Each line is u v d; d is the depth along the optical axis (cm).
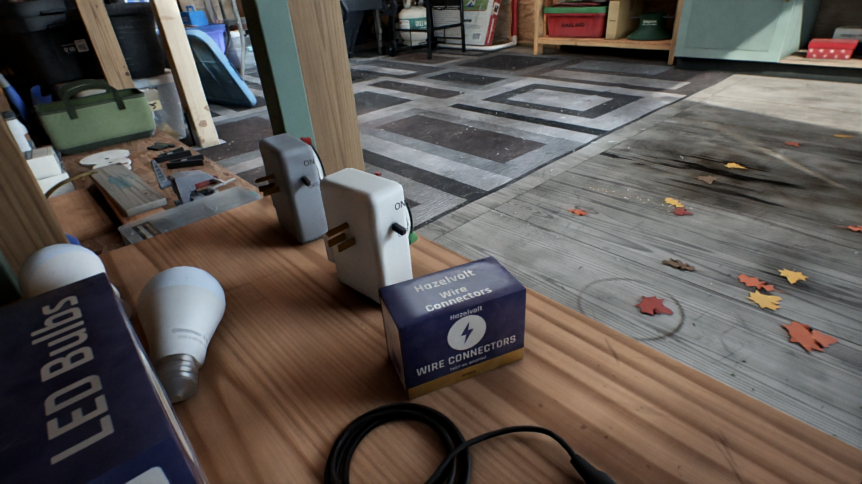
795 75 272.1
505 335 30.0
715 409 27.2
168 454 13.7
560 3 380.5
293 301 39.5
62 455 13.3
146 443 13.4
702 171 164.8
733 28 279.7
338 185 35.1
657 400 28.1
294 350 34.2
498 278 30.0
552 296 108.4
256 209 56.7
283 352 34.1
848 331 92.0
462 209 151.7
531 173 174.3
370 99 300.7
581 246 126.7
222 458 26.7
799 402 78.5
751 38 275.0
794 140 185.3
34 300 20.3
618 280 112.0
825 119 205.1
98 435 13.8
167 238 51.5
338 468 25.3
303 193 45.4
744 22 274.6
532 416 27.7
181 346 30.7
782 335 92.3
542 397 28.9
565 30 386.2
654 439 25.8
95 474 12.6
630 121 220.7
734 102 238.2
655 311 100.8
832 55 261.4
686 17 296.0
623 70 325.1
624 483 23.8
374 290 37.3
